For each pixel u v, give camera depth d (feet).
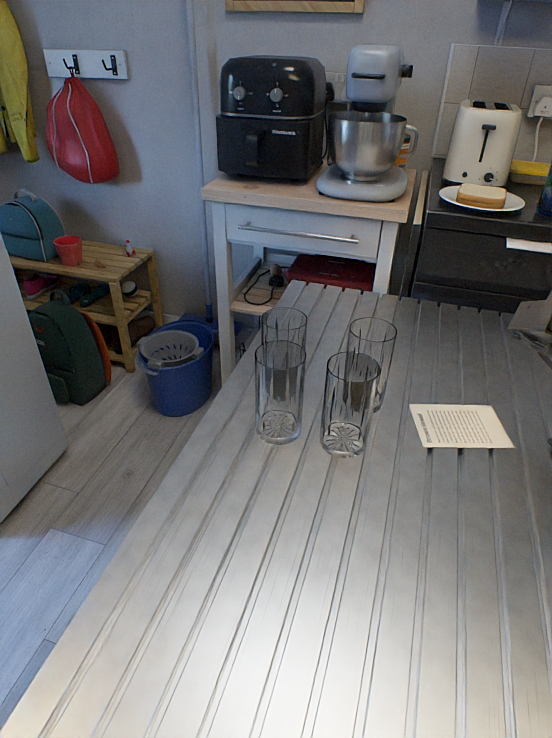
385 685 1.558
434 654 1.640
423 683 1.564
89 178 5.992
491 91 4.647
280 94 3.917
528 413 2.696
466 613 1.759
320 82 4.206
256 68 3.937
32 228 6.124
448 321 3.528
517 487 2.256
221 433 2.576
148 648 1.639
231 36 5.050
